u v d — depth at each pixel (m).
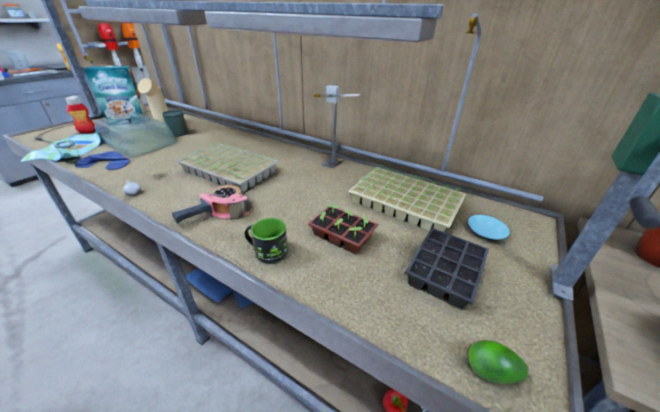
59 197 1.674
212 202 0.943
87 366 1.292
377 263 0.785
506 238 0.885
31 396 1.189
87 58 2.942
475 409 0.489
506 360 0.508
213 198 0.923
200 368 1.295
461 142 1.074
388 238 0.873
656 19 0.702
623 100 0.797
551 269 0.781
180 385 1.236
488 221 0.938
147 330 1.441
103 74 1.500
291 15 0.718
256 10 0.812
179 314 1.520
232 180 1.043
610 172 0.884
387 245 0.846
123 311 1.528
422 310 0.665
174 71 1.667
